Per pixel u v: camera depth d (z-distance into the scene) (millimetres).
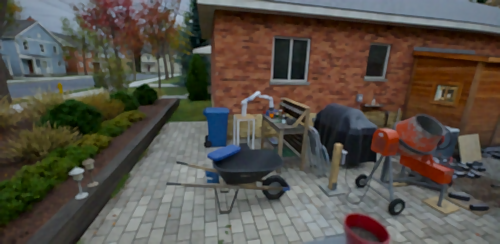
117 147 4042
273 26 4977
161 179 3427
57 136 3784
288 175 3678
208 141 4795
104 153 3729
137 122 5900
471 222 2598
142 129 5251
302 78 6474
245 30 4866
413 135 2639
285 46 6364
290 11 4591
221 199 2949
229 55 4937
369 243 919
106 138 4048
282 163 2666
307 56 5427
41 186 2378
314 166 4045
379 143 2769
